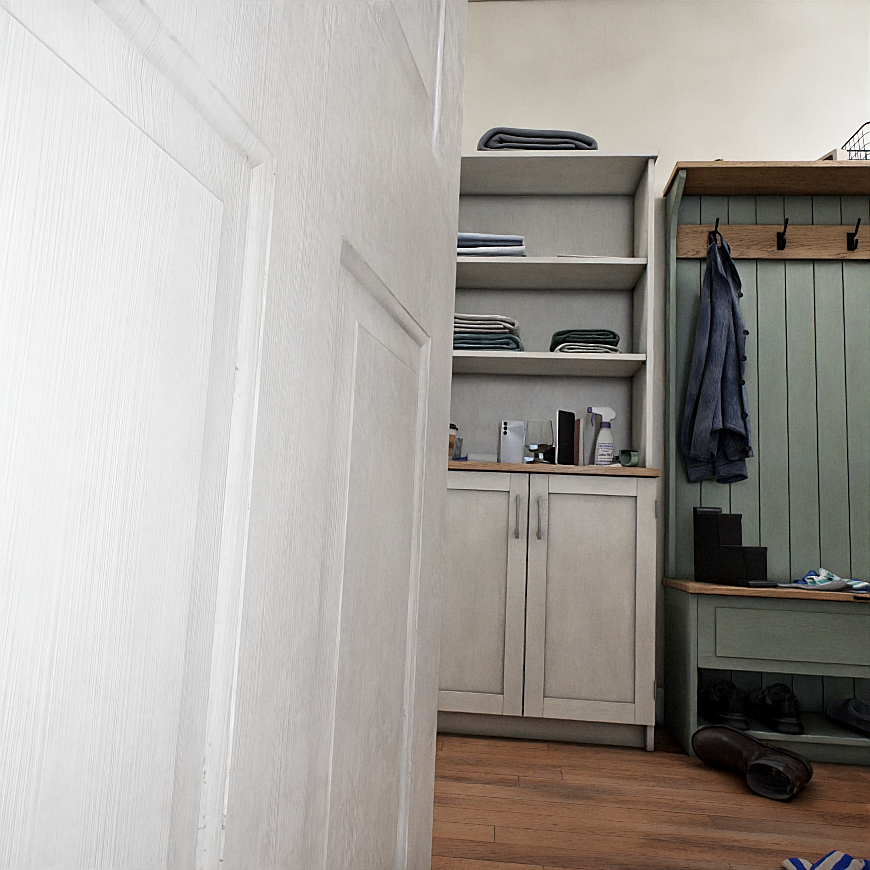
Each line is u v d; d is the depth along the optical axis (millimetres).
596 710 2130
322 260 483
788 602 2118
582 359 2348
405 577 708
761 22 2739
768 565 2452
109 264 277
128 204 287
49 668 250
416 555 755
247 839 391
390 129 631
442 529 865
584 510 2215
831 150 2651
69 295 256
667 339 2568
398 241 660
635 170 2483
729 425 2347
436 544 834
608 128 2742
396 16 650
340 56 510
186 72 328
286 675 437
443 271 848
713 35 2751
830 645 2089
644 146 2719
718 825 1588
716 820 1616
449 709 2169
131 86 295
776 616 2113
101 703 276
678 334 2583
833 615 2099
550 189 2648
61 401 253
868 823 1640
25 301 237
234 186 378
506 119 2785
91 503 269
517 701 2154
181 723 334
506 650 2176
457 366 2530
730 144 2689
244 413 388
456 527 2244
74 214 258
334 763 524
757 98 2703
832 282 2556
